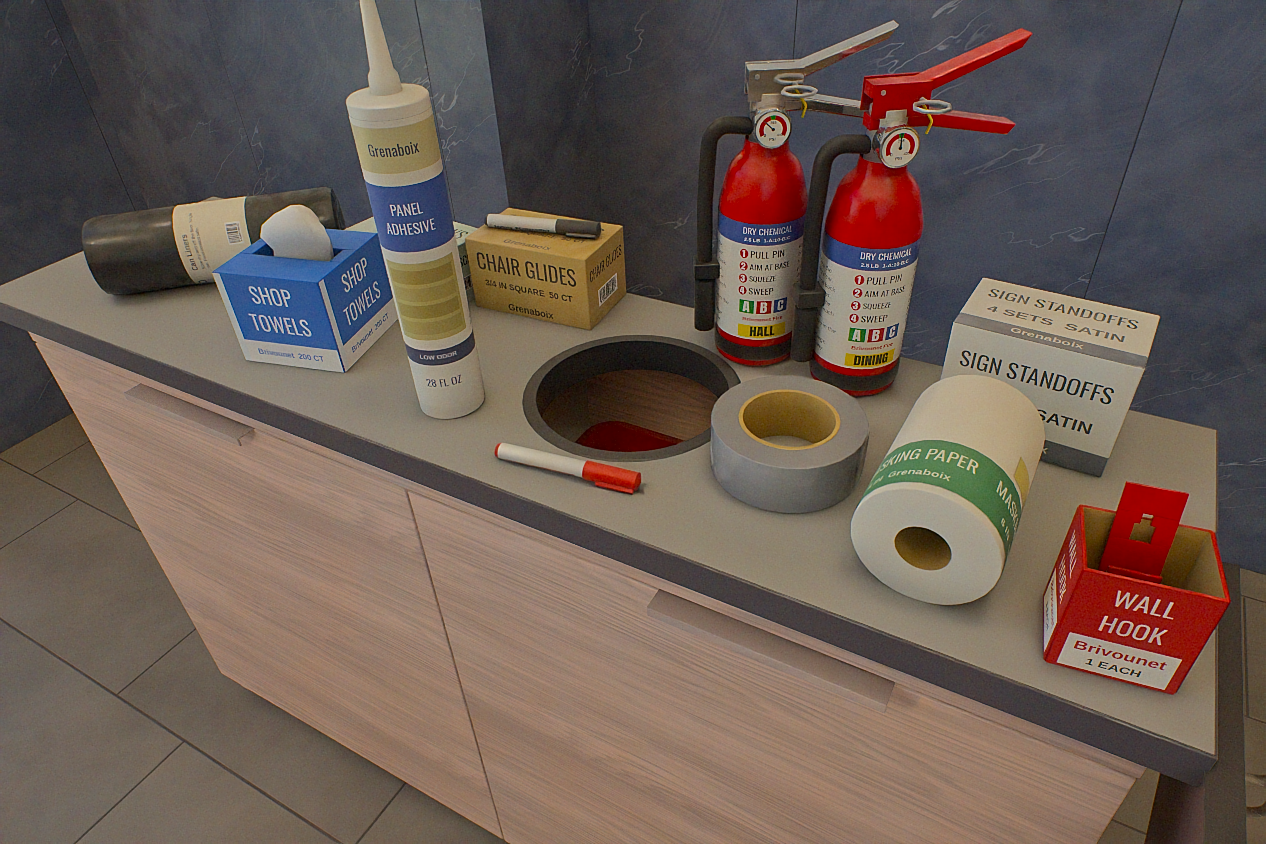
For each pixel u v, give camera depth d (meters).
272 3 1.678
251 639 1.306
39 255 2.122
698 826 0.896
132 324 0.943
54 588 1.773
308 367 0.851
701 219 0.759
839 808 0.739
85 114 2.128
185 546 1.218
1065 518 0.635
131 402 1.023
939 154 1.535
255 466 0.948
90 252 0.939
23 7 1.948
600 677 0.822
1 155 1.990
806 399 0.701
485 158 1.625
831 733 0.683
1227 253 1.393
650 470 0.701
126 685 1.565
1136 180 1.400
